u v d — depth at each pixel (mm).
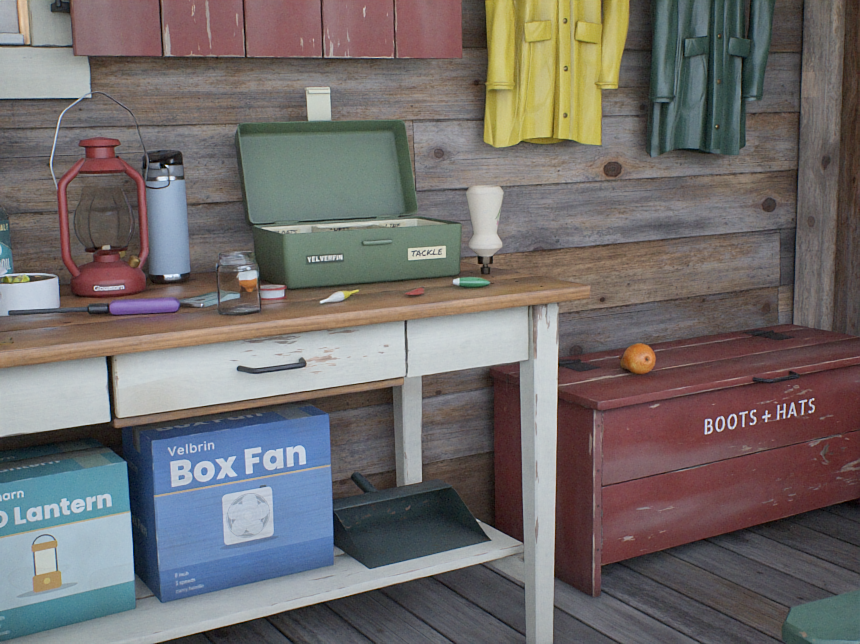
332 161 2509
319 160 2498
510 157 2847
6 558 1952
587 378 2717
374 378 2033
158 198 2263
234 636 2445
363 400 2728
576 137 2791
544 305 2193
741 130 3109
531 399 2227
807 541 2921
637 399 2550
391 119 2664
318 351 1971
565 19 2701
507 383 2811
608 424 2558
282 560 2219
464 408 2881
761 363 2842
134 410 1822
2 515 1940
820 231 3297
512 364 2882
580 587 2641
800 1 3275
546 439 2243
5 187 2261
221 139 2473
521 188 2881
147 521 2133
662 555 2847
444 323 2106
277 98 2520
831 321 3369
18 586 1970
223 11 2308
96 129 2339
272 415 2220
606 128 2988
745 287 3309
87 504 2016
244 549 2176
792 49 3276
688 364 2851
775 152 3299
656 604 2566
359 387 2035
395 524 2491
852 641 926
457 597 2623
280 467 2189
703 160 3165
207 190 2467
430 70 2704
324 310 1958
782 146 3311
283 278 2201
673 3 2865
